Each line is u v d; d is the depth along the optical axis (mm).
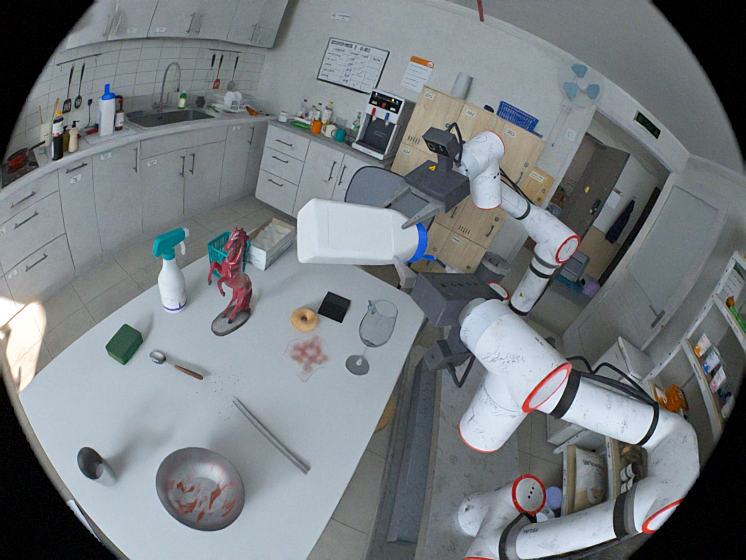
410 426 1272
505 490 537
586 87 1531
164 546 264
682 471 168
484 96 2069
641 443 299
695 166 1322
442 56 2029
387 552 791
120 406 451
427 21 1914
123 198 1440
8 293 664
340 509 1015
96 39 718
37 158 754
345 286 1063
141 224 1686
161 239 585
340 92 2470
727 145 653
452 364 447
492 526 456
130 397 480
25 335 797
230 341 718
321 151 2234
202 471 431
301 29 2270
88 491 249
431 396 1382
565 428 1477
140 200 1592
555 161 2076
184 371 588
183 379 581
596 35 1031
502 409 323
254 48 2315
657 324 1378
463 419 394
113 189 1331
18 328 775
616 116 1665
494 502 532
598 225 3789
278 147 2352
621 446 1046
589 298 3918
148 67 1451
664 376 1199
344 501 1052
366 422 671
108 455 350
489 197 700
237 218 2485
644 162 3043
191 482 406
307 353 781
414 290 458
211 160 2062
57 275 1086
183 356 626
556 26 1272
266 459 518
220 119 1906
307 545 393
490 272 2399
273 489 470
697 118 829
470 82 1888
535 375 282
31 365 726
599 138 3251
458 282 450
